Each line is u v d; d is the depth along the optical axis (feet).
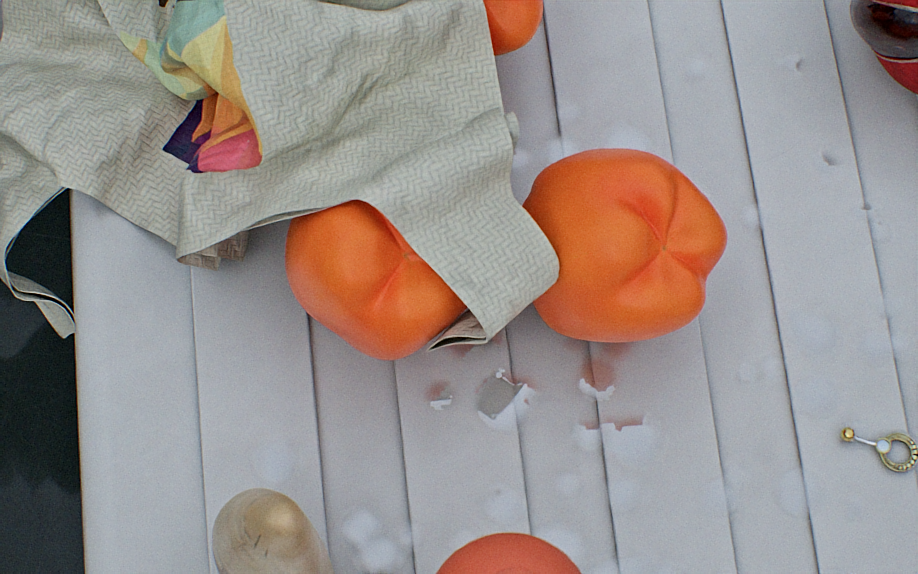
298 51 2.564
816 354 2.824
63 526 6.041
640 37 2.997
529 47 2.991
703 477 2.747
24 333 6.264
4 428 6.145
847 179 2.929
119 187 2.847
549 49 2.982
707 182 2.925
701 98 2.975
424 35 2.622
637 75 2.973
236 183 2.649
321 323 2.694
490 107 2.678
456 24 2.647
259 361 2.774
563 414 2.780
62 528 6.039
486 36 2.678
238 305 2.803
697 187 2.643
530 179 2.910
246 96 2.569
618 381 2.792
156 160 2.864
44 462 6.112
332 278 2.529
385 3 2.660
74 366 6.233
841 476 2.759
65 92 2.862
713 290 2.862
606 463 2.748
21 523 6.037
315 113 2.601
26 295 2.926
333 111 2.622
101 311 2.802
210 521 2.686
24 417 6.162
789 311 2.846
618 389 2.788
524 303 2.562
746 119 2.956
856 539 2.726
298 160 2.649
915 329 2.857
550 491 2.738
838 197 2.917
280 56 2.570
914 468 2.770
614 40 2.992
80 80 2.893
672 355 2.811
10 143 2.911
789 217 2.900
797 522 2.741
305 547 2.249
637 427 2.769
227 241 2.734
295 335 2.791
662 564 2.698
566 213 2.611
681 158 2.937
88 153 2.809
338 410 2.764
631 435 2.764
